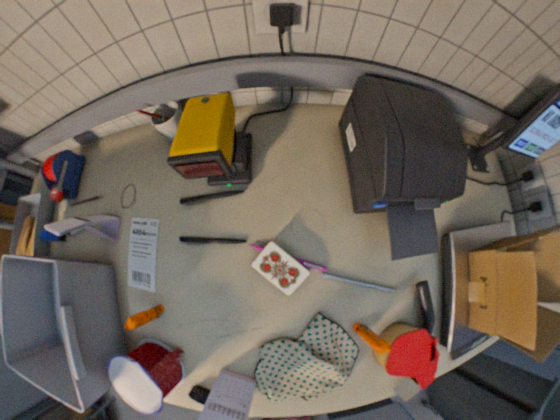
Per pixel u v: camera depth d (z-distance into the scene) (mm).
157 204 374
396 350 255
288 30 230
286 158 395
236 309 329
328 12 196
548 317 126
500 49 146
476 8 107
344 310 327
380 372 289
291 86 321
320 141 405
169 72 290
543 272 172
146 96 286
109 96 263
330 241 358
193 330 316
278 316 326
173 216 368
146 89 268
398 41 225
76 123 276
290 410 270
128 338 300
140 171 392
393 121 228
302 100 423
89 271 252
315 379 278
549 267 160
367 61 290
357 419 784
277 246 328
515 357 580
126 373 195
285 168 390
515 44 121
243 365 300
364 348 306
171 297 330
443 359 282
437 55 226
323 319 312
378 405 874
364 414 818
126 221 364
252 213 370
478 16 116
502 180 397
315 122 417
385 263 347
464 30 150
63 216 365
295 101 427
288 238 359
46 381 127
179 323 318
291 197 377
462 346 255
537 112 137
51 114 251
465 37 162
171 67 279
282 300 333
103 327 245
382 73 267
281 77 297
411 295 329
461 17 132
